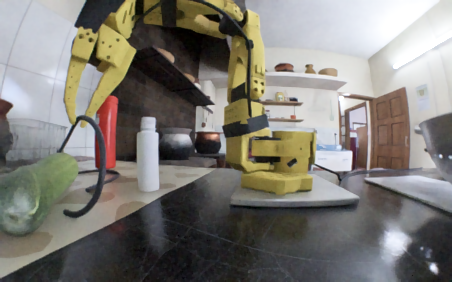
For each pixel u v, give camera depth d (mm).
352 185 190
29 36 180
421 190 104
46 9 194
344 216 101
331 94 2549
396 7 845
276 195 147
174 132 825
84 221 73
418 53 978
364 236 68
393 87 1730
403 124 1544
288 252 69
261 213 124
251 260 65
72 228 61
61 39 308
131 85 828
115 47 99
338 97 2513
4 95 156
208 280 51
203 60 1963
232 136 178
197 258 66
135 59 721
